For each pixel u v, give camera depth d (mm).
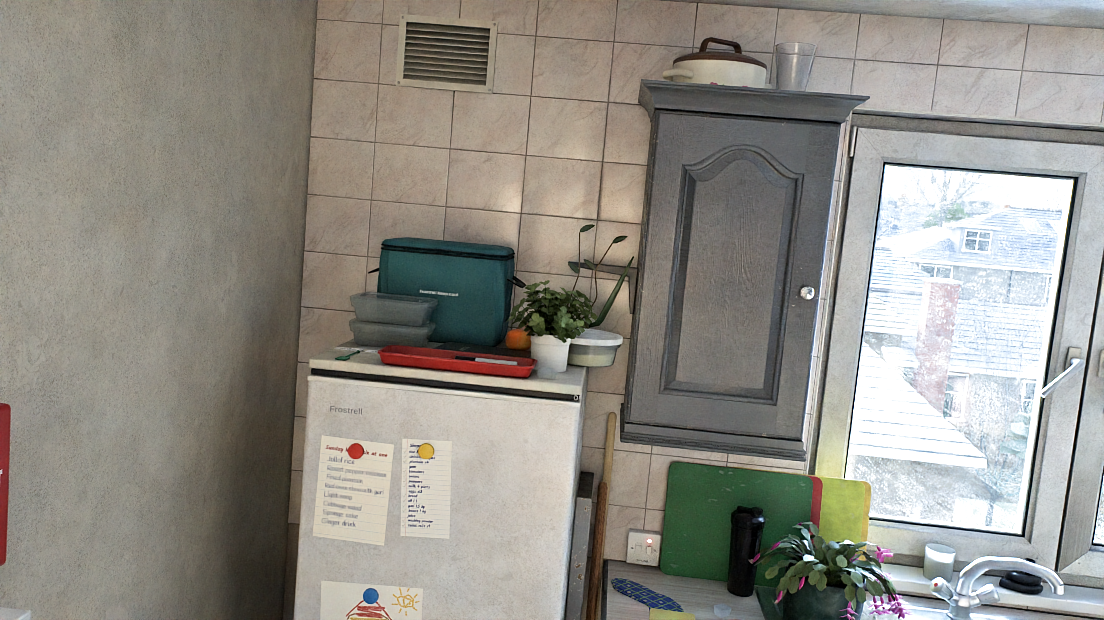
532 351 1865
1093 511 2383
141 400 1634
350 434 1775
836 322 2385
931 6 2106
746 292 2003
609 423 2354
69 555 1459
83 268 1419
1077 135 2313
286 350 2340
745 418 2031
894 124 2344
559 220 2338
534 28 2293
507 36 2301
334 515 1793
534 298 1837
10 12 1205
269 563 2369
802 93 1911
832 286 2399
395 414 1763
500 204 2346
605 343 1934
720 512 2351
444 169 2348
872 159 2335
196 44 1713
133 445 1622
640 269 2036
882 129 2336
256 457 2206
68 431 1422
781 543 2132
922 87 2235
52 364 1364
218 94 1821
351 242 2387
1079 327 2338
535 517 1763
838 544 2170
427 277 2070
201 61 1738
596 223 2333
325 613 1816
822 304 2307
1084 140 2313
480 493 1766
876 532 2434
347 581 1807
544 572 1774
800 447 2028
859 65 2241
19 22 1224
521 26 2295
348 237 2386
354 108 2350
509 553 1774
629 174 2312
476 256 2062
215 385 1935
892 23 2225
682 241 2011
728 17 2253
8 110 1218
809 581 1984
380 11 2319
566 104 2306
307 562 1810
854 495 2338
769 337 2011
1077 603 2320
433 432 1761
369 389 1763
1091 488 2378
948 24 2215
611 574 2326
